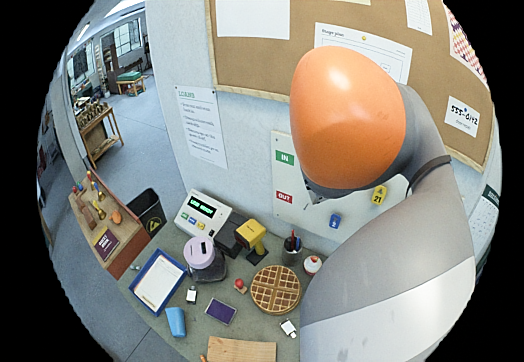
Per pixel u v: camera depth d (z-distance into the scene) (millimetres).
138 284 712
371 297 74
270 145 660
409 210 94
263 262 821
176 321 582
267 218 883
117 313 1274
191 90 691
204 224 891
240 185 849
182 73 670
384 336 59
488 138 262
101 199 1109
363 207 592
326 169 194
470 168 350
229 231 838
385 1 282
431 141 165
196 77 651
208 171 911
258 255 835
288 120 579
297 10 388
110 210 1059
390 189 513
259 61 507
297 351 558
